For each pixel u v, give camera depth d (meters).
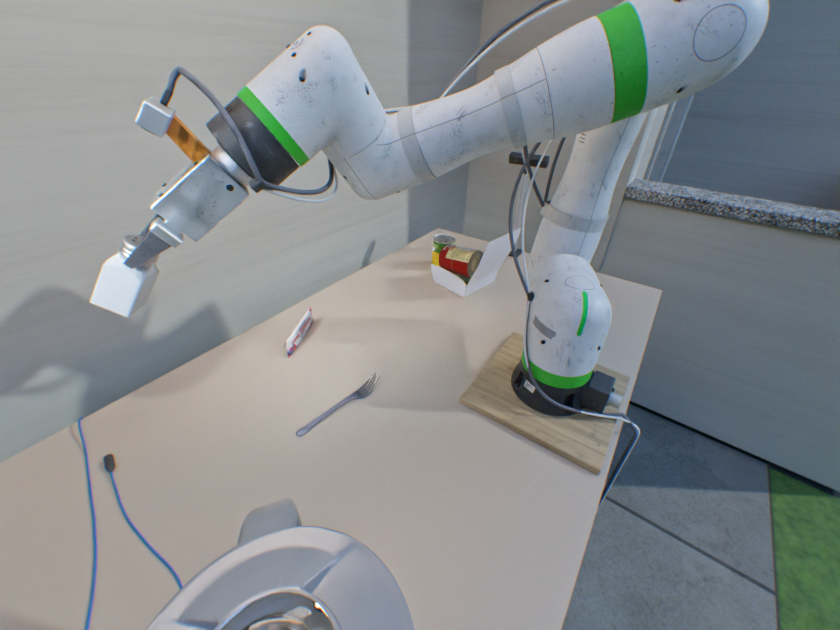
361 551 0.198
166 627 0.169
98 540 0.517
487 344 0.904
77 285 0.715
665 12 0.388
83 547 0.509
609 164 0.642
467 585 0.484
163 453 0.633
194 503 0.564
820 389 1.332
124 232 0.747
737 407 1.528
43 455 0.624
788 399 1.406
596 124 0.465
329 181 0.529
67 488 0.578
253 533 0.210
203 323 0.952
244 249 0.972
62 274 0.691
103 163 0.683
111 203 0.713
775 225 1.195
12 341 0.667
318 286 1.235
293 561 0.190
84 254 0.707
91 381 0.792
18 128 0.585
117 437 0.657
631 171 1.367
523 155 0.677
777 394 1.420
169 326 0.885
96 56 0.627
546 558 0.513
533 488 0.598
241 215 0.933
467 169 1.754
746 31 0.379
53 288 0.688
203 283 0.915
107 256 0.738
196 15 0.718
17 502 0.558
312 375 0.800
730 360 1.466
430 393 0.765
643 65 0.405
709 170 2.532
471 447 0.659
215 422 0.690
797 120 2.190
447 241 1.177
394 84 1.194
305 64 0.408
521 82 0.446
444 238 1.198
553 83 0.432
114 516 0.545
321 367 0.821
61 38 0.589
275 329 0.932
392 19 1.098
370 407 0.729
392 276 1.180
